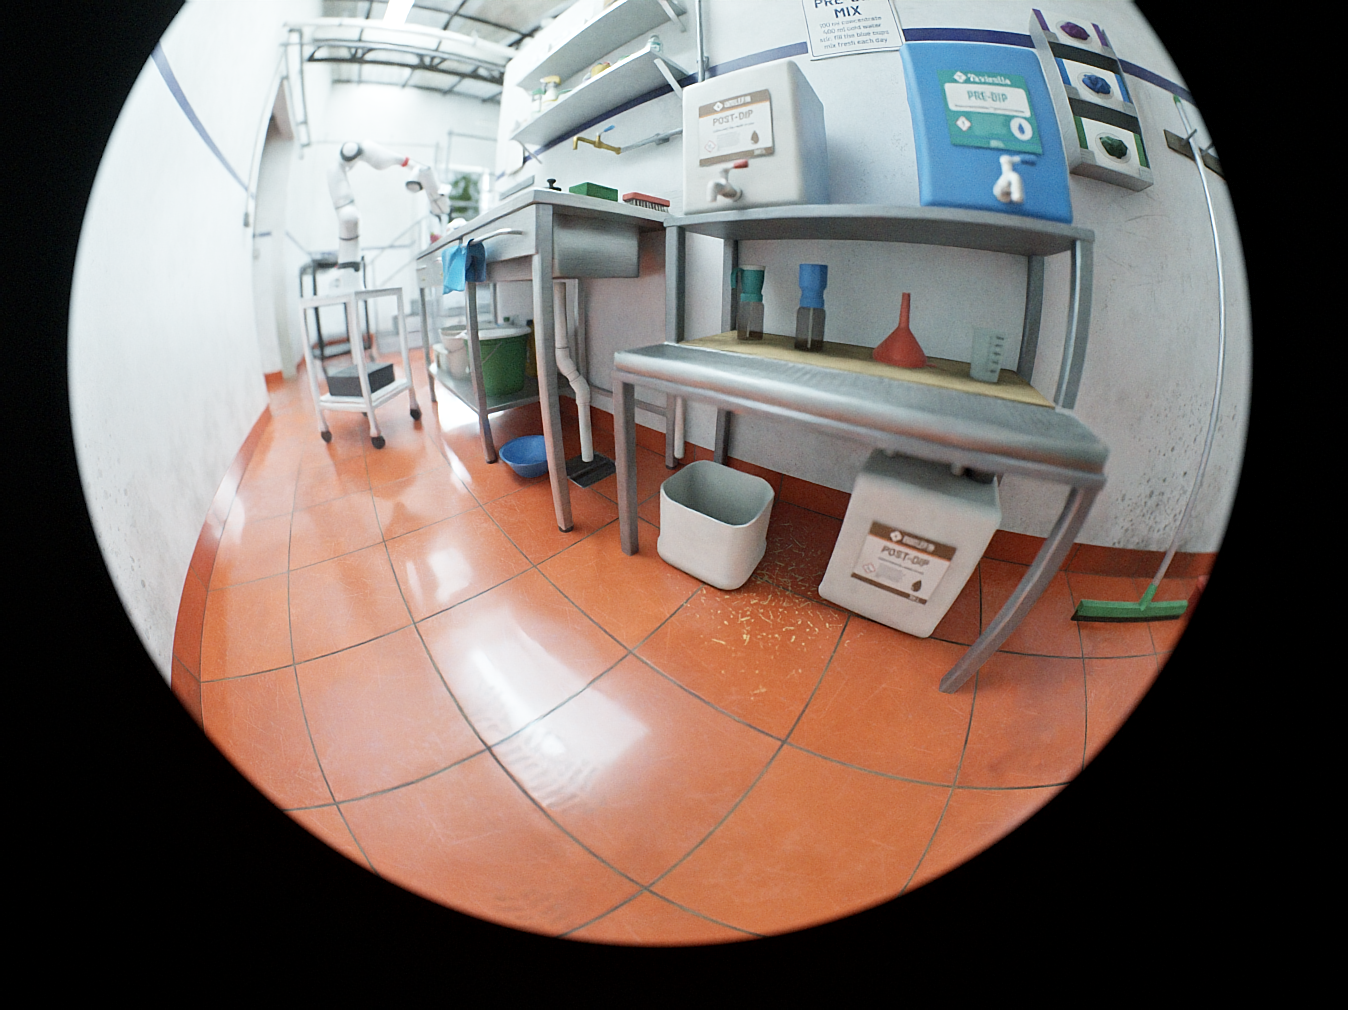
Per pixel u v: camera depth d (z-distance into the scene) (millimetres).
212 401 528
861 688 349
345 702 210
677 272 738
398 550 650
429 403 1722
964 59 274
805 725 307
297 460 903
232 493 527
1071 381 267
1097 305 331
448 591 570
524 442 1216
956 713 212
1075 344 258
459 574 629
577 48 1050
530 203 646
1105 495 302
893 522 465
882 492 483
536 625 532
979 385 419
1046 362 448
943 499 407
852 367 548
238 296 847
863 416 379
